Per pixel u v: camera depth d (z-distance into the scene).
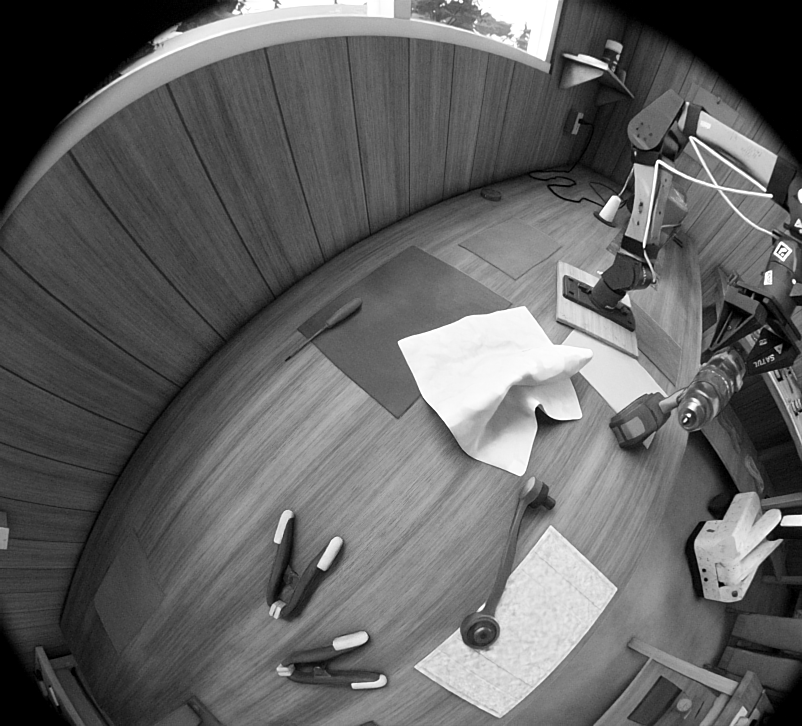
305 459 0.362
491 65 0.230
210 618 0.276
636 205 0.235
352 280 0.469
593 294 0.428
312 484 0.352
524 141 0.551
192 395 0.394
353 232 0.496
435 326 0.431
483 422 0.327
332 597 0.303
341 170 0.344
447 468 0.361
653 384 0.407
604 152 0.731
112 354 0.239
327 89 0.181
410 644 0.284
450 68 0.220
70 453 0.217
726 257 0.602
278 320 0.440
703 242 0.674
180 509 0.330
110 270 0.166
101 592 0.246
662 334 0.453
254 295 0.429
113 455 0.320
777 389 0.440
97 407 0.250
